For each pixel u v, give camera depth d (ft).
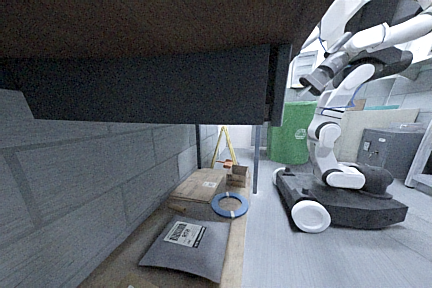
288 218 3.461
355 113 6.495
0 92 1.259
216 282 1.592
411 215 3.788
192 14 0.501
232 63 0.762
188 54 0.807
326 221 2.978
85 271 1.883
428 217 3.772
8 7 0.571
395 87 7.059
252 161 7.164
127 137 2.212
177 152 3.580
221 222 2.472
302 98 8.043
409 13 2.595
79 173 1.693
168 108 0.920
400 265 2.660
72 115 1.123
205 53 0.784
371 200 3.319
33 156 1.399
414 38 2.105
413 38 2.101
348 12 2.607
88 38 0.708
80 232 1.769
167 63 0.849
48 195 1.501
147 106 0.954
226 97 0.813
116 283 1.401
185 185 3.556
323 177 3.503
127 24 0.574
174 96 0.890
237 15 0.507
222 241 2.024
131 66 0.910
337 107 3.025
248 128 9.329
